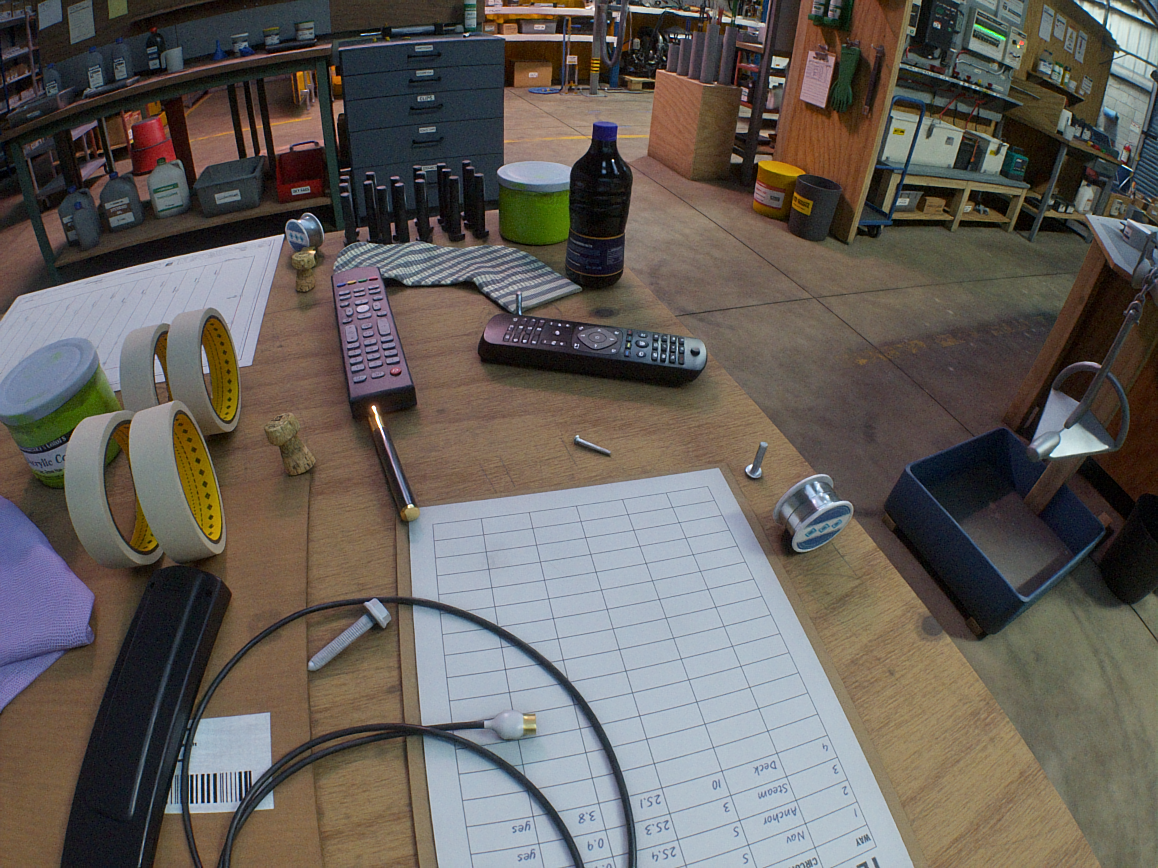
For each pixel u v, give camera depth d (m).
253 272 0.593
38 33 1.625
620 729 0.254
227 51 2.242
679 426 0.430
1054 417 1.105
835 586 0.325
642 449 0.409
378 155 2.389
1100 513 1.432
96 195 3.372
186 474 0.324
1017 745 0.237
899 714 0.260
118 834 0.166
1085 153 3.115
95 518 0.240
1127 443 1.348
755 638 0.293
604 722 0.256
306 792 0.216
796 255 2.676
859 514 1.421
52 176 4.108
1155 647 1.034
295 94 4.655
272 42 2.187
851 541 0.351
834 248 2.806
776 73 4.744
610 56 6.111
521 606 0.304
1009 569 1.223
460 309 0.542
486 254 0.626
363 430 0.408
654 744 0.248
